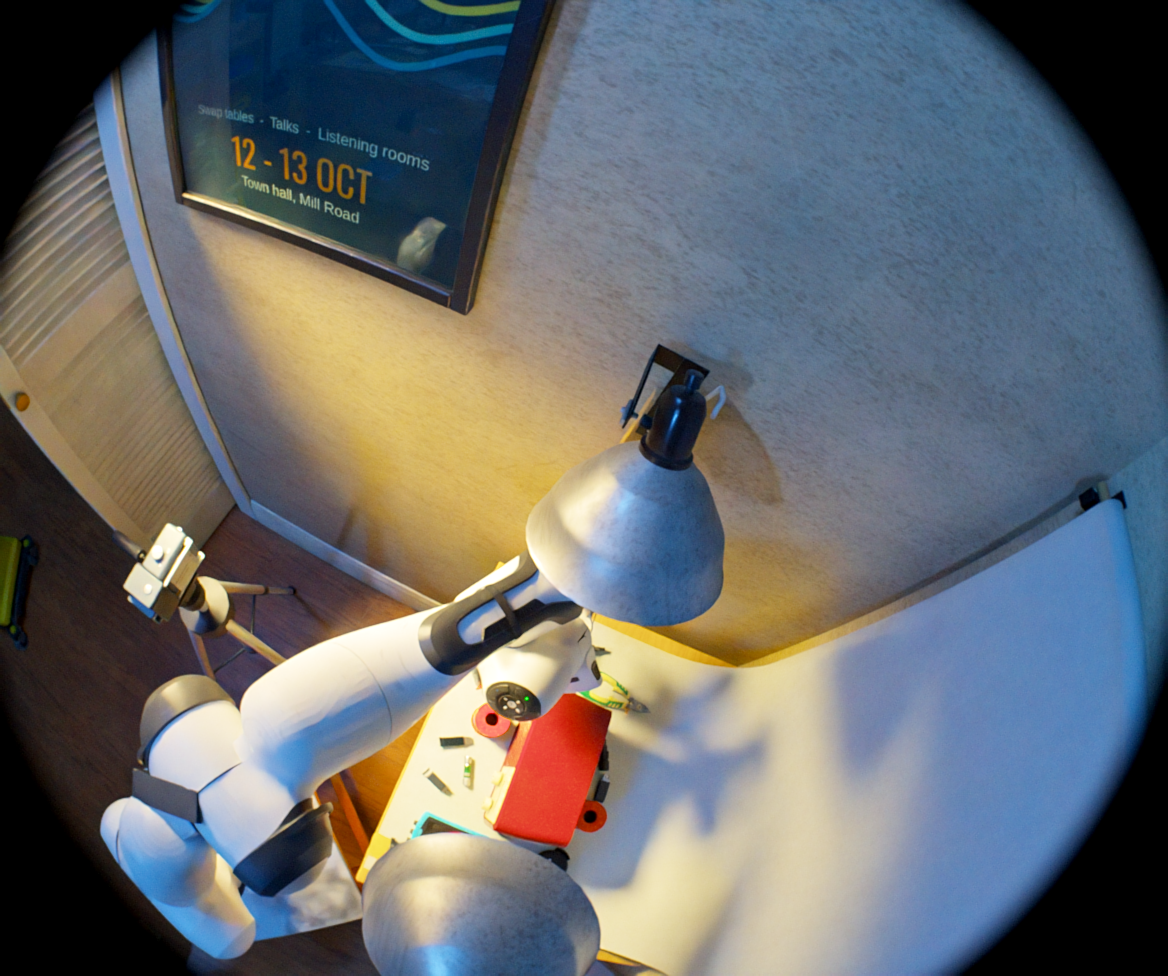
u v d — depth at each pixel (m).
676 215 0.426
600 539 0.463
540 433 0.741
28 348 0.568
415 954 0.256
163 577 0.576
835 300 0.430
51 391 0.669
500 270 0.540
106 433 0.880
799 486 0.640
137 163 0.522
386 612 1.631
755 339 0.500
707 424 0.617
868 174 0.327
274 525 1.572
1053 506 0.480
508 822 0.703
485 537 1.068
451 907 0.289
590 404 0.660
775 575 0.817
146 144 0.489
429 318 0.632
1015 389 0.404
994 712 0.418
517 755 0.793
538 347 0.613
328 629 1.548
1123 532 0.338
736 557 0.815
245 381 0.926
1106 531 0.356
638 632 1.070
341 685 0.397
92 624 1.254
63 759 1.000
